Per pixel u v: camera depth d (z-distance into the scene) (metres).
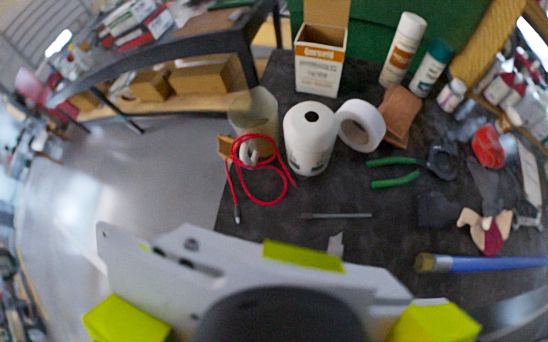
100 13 3.352
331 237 0.357
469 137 0.392
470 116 0.412
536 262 0.190
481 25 0.245
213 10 0.645
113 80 1.448
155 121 1.732
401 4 0.380
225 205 0.413
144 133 1.706
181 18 0.678
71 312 1.178
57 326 1.094
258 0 0.627
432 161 0.378
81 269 1.340
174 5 0.820
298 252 0.063
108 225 0.072
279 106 0.475
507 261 0.239
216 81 1.128
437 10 0.321
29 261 1.501
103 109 1.519
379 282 0.072
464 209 0.305
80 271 1.334
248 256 0.052
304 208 0.393
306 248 0.369
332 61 0.358
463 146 0.387
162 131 1.670
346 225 0.373
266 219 0.395
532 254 0.228
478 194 0.343
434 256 0.299
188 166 1.507
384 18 0.469
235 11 0.578
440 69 0.326
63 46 3.110
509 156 0.349
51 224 1.607
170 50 0.645
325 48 0.331
